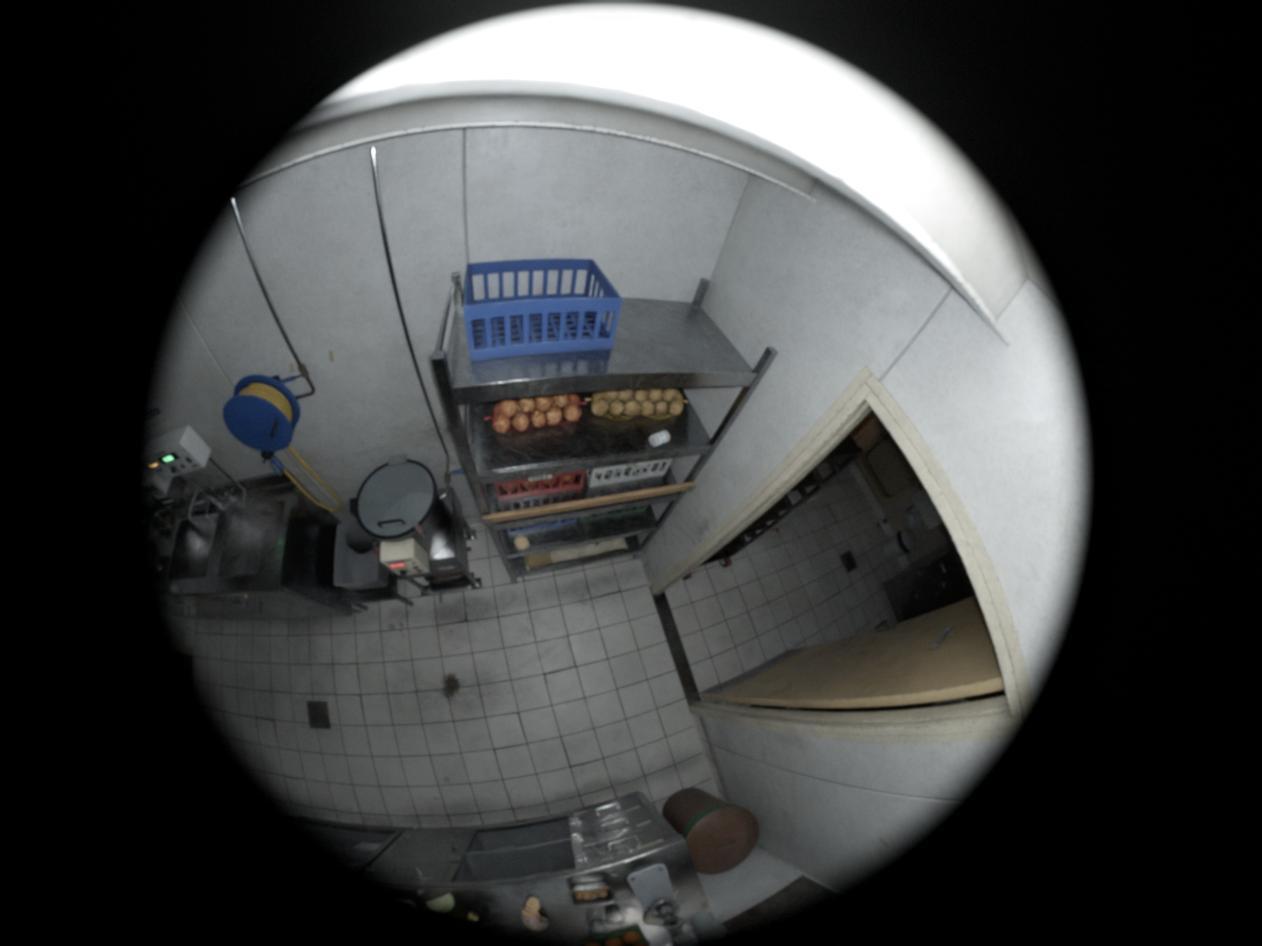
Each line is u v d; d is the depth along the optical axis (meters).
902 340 0.513
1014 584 0.307
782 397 0.926
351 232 0.589
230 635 1.249
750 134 0.089
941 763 0.355
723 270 1.042
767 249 0.816
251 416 0.739
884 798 0.475
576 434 1.197
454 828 1.097
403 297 0.845
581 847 0.873
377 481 1.380
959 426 0.425
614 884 0.638
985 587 0.368
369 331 0.888
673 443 1.260
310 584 1.250
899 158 0.105
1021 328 0.248
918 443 0.524
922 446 0.516
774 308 0.868
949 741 0.357
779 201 0.697
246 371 0.722
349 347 0.898
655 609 2.214
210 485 0.988
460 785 1.307
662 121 0.416
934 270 0.383
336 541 1.535
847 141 0.103
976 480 0.400
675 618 2.199
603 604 2.174
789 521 2.859
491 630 1.928
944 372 0.435
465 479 1.815
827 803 0.685
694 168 0.724
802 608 2.383
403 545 1.239
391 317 0.884
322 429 1.130
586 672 1.896
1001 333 0.242
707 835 0.976
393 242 0.679
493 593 2.067
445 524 1.503
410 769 1.277
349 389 1.040
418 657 1.710
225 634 1.230
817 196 0.575
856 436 3.335
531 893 0.564
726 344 1.057
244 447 0.964
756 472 1.104
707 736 1.635
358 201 0.525
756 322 0.959
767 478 1.046
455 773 1.346
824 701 0.908
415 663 1.683
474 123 0.321
